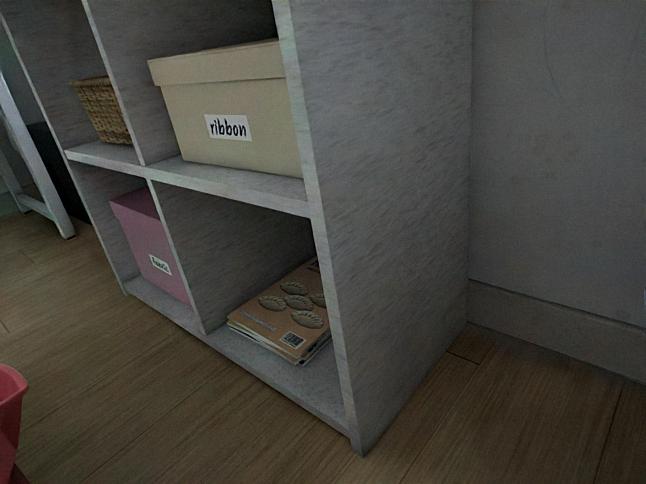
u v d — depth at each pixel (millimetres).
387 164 475
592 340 644
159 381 775
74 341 928
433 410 632
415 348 636
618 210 552
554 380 647
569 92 531
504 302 720
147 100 633
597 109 519
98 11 560
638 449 535
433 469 551
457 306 733
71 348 906
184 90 562
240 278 844
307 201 421
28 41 810
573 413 593
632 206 539
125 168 705
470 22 553
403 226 531
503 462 546
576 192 577
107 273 1200
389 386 596
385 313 543
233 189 505
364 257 478
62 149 890
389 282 534
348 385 520
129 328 941
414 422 618
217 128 551
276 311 801
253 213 834
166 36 634
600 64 497
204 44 683
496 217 673
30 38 811
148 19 610
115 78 593
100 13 562
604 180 547
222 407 698
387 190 486
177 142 683
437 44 502
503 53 562
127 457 638
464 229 684
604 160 538
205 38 682
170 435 663
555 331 679
